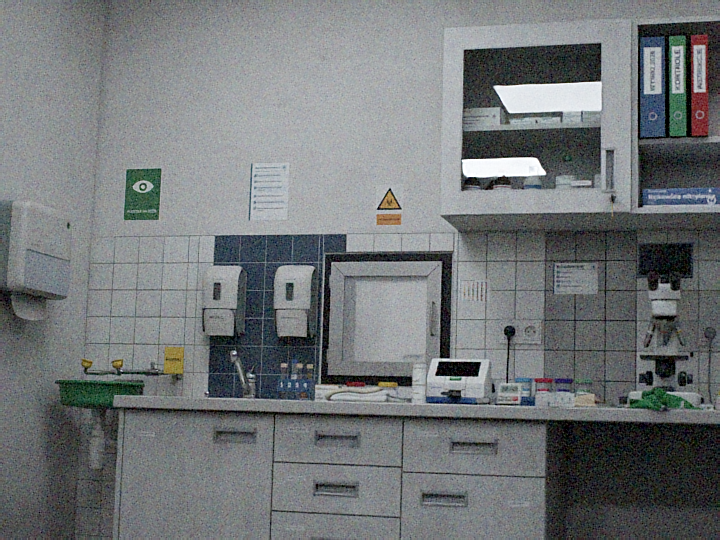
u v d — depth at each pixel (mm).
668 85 4086
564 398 3463
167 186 4557
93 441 4221
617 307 4049
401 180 4314
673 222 3910
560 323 4093
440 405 3547
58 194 4374
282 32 4510
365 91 4393
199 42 4597
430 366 3962
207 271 4364
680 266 3727
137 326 4509
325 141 4410
